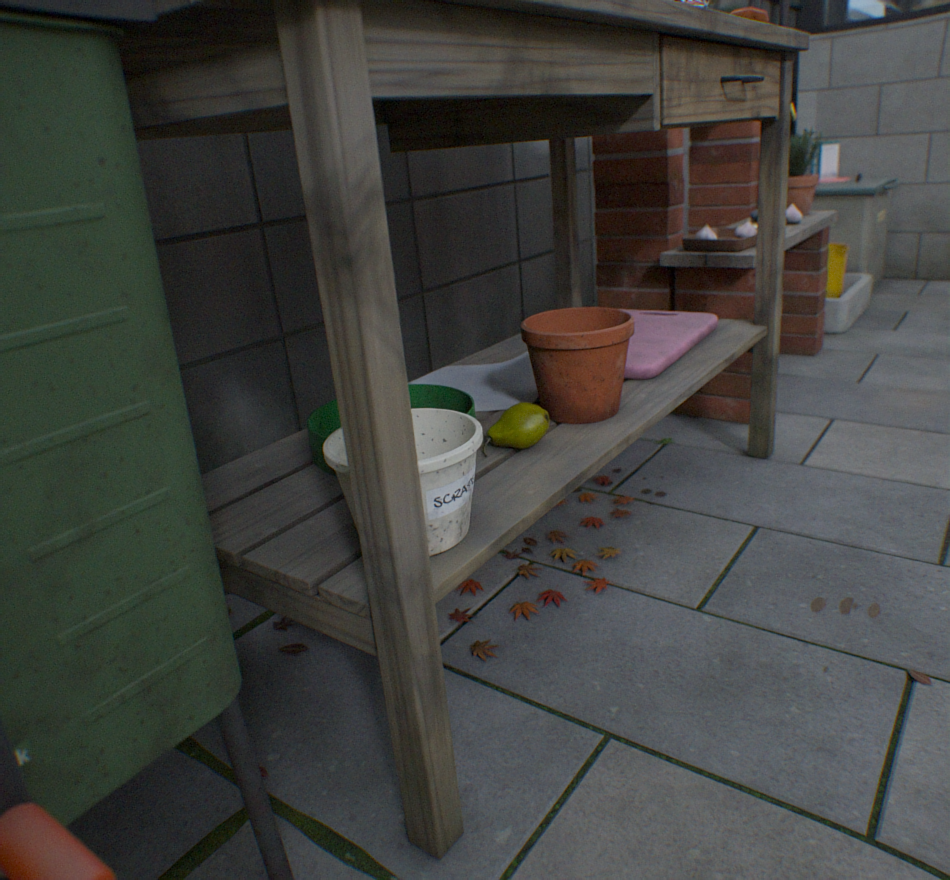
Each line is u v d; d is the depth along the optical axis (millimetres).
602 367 1073
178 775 930
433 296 1710
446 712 756
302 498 954
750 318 1753
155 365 547
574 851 787
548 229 2067
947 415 1789
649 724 947
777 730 918
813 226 2047
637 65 915
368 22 559
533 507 877
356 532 857
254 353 1334
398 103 1200
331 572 790
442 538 787
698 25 966
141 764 589
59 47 458
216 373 1277
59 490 503
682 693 993
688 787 851
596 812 831
